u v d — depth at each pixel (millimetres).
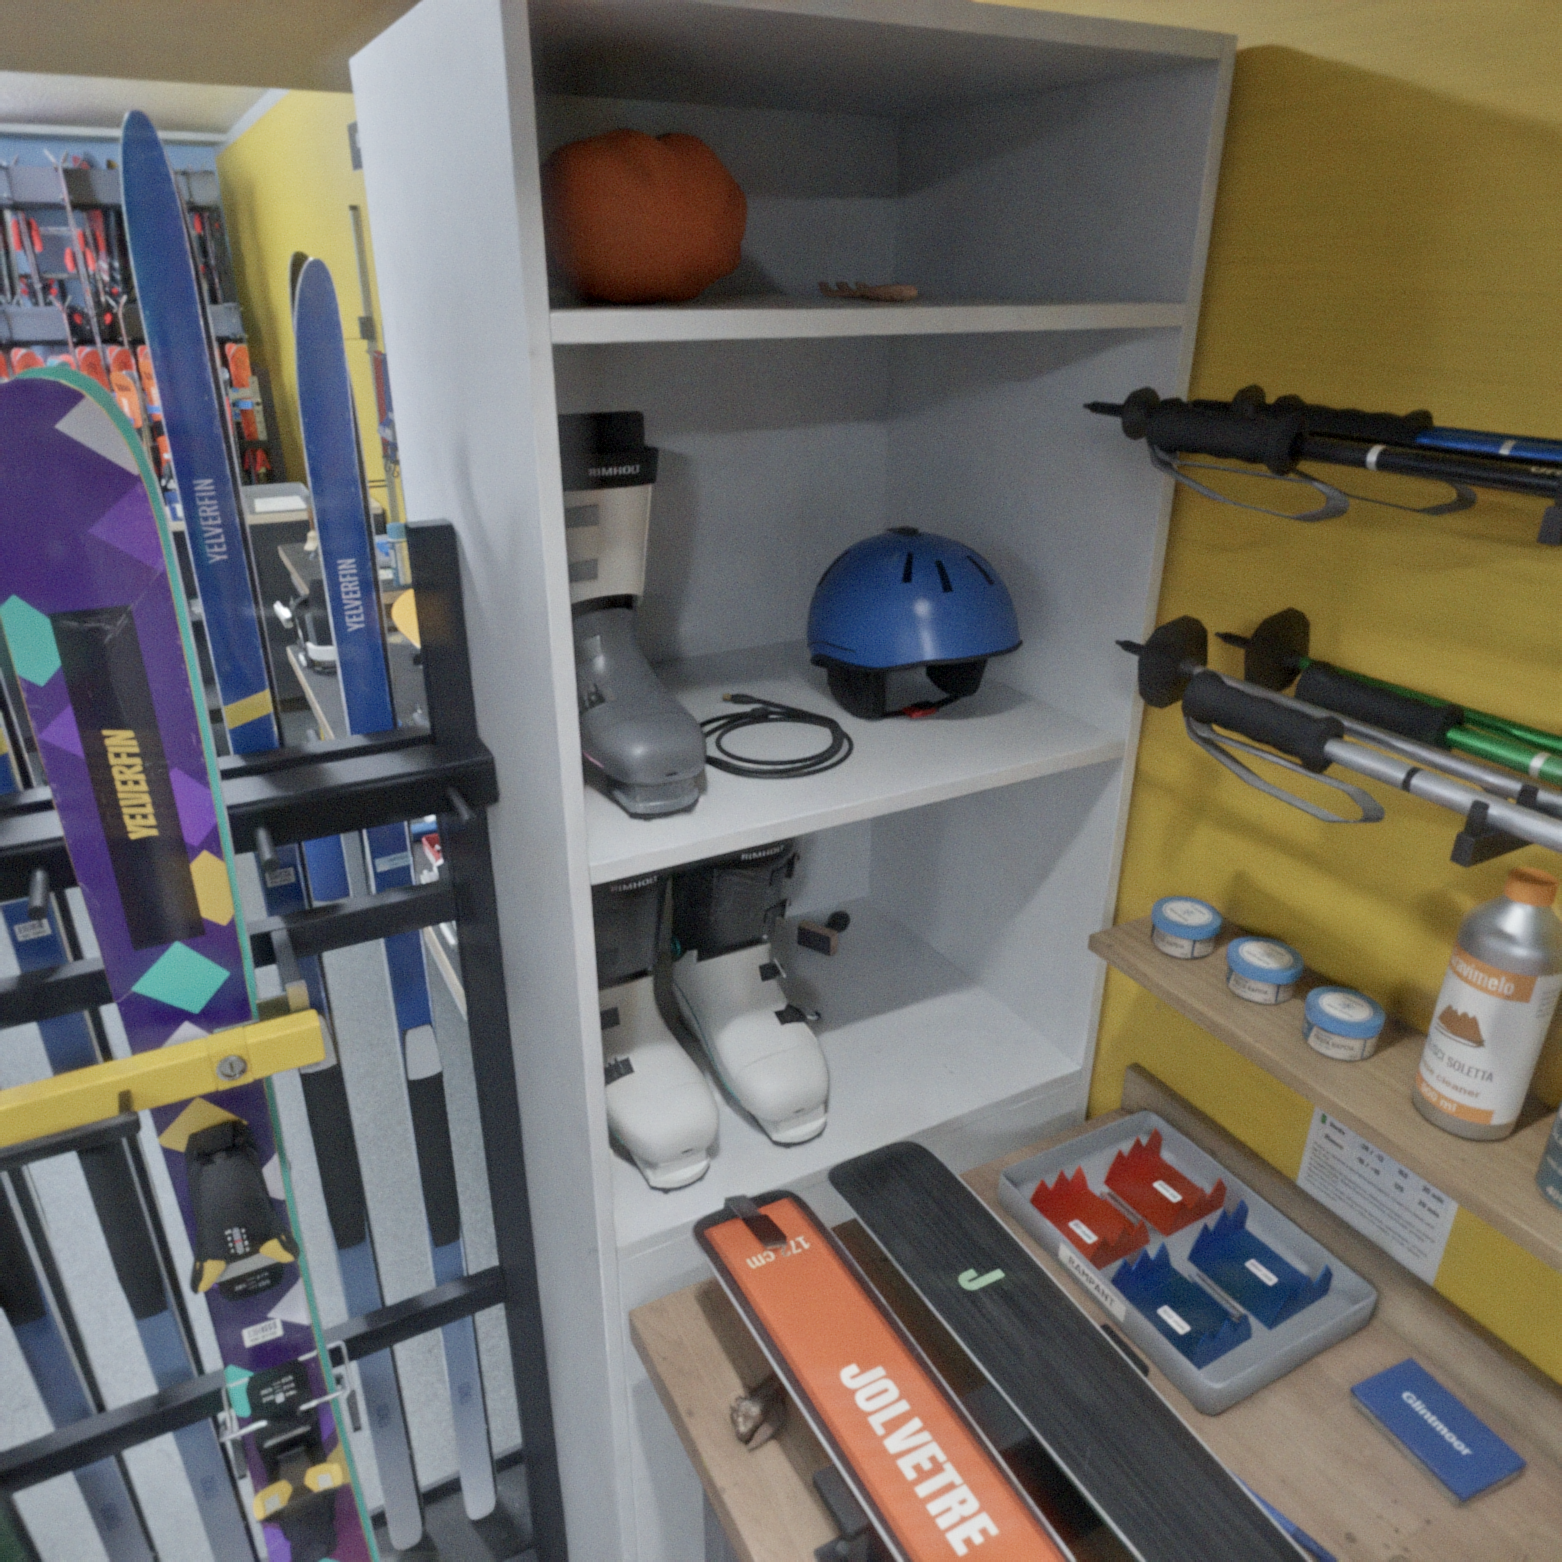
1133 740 1237
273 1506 1139
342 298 4960
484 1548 1765
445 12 814
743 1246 1007
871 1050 1437
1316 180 963
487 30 745
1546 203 815
